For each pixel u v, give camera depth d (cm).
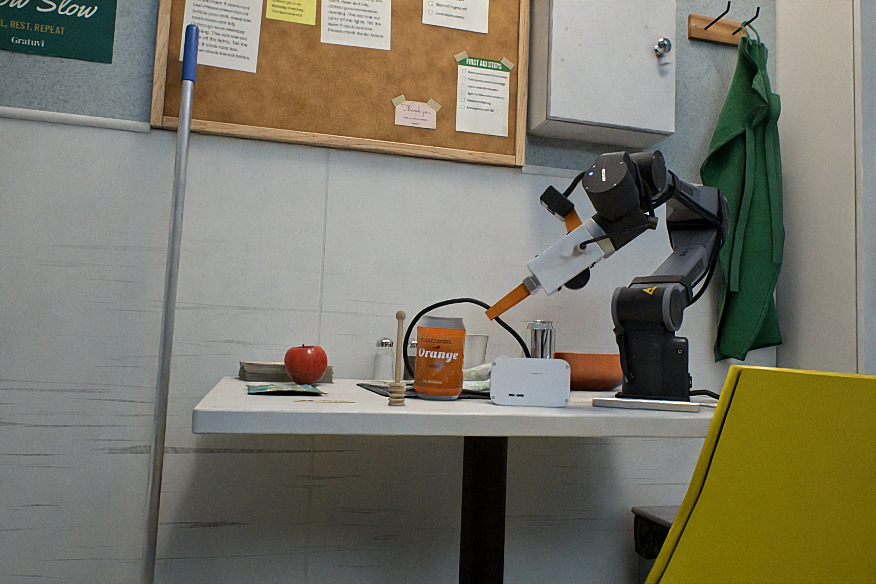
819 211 160.7
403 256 149.4
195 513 135.3
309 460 141.5
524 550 151.8
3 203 130.5
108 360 133.3
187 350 137.0
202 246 139.1
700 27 171.0
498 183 156.1
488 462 108.1
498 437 108.9
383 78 149.6
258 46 143.3
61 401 130.7
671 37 155.1
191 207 139.1
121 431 133.0
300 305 143.2
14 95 132.3
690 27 170.6
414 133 150.5
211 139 141.0
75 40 135.5
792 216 168.8
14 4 133.2
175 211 128.6
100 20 136.9
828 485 38.9
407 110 150.3
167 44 138.1
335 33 147.4
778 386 38.3
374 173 149.1
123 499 132.3
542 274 89.9
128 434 133.3
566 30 148.6
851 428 38.8
